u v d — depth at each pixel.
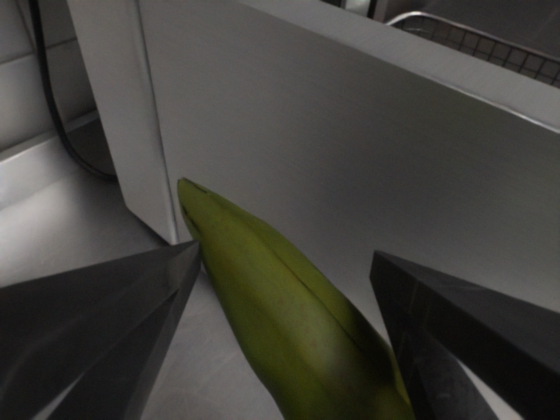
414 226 0.156
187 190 0.126
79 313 0.060
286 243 0.116
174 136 0.245
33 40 0.364
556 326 0.065
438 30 0.349
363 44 0.133
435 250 0.155
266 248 0.112
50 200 0.404
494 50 0.328
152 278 0.085
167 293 0.096
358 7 0.270
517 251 0.131
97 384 0.083
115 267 0.085
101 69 0.264
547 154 0.110
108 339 0.068
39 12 0.322
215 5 0.164
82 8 0.239
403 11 0.361
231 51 0.172
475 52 0.329
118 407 0.080
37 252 0.360
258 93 0.175
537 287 0.133
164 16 0.190
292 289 0.105
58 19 0.372
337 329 0.102
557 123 0.107
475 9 0.322
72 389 0.082
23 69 0.370
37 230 0.377
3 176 0.375
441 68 0.124
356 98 0.142
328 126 0.158
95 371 0.086
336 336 0.100
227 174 0.227
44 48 0.342
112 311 0.069
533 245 0.127
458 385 0.087
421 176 0.141
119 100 0.270
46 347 0.051
